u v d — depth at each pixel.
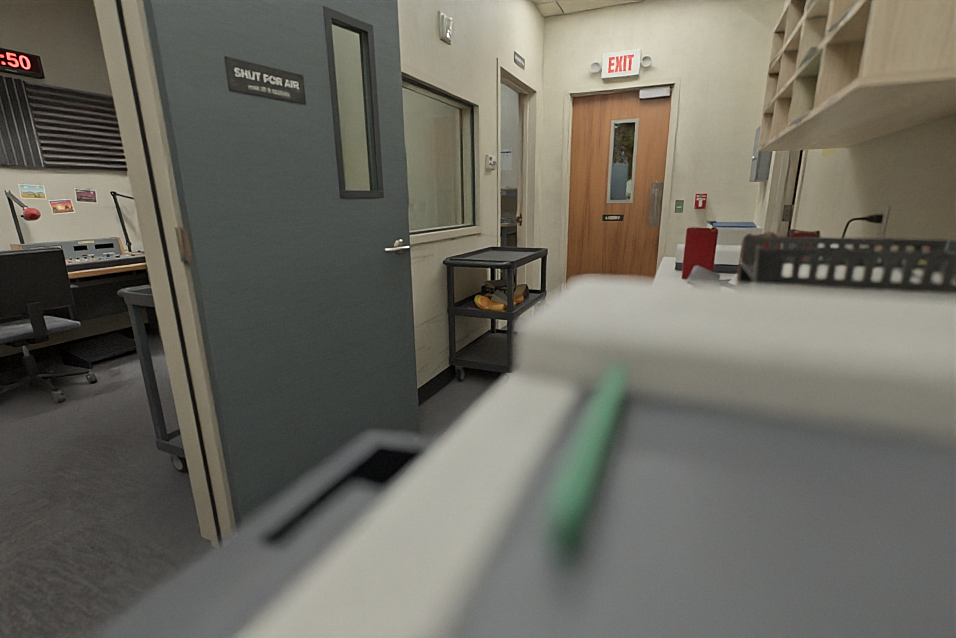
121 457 2.212
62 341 3.683
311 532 0.228
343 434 1.867
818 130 1.255
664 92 3.982
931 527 0.138
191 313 1.390
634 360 0.234
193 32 1.228
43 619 1.353
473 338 3.397
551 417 0.211
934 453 0.178
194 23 1.227
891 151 1.351
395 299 2.015
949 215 1.021
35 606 1.397
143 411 2.698
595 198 4.476
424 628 0.108
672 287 0.327
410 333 2.128
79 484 2.003
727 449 0.182
